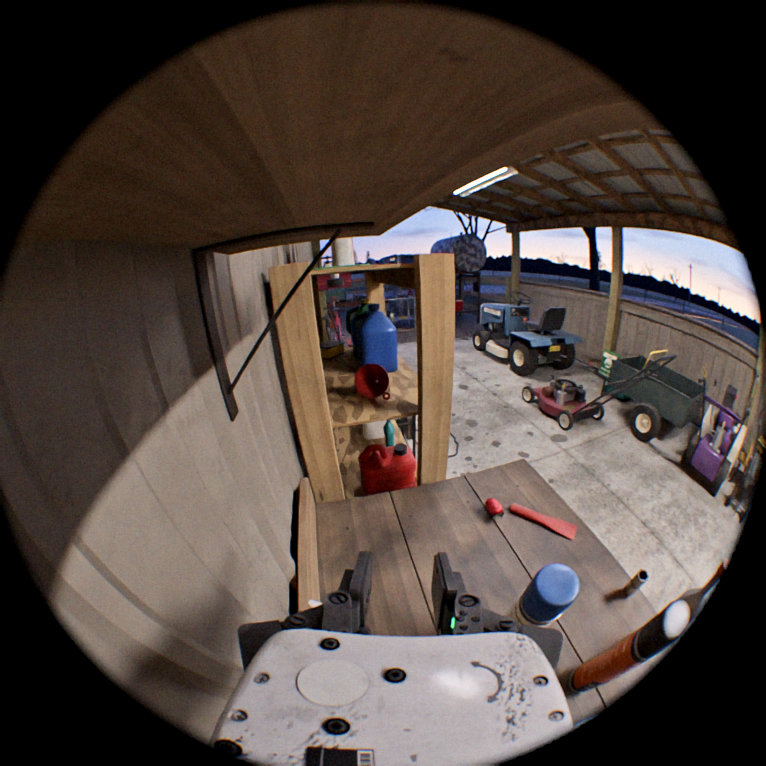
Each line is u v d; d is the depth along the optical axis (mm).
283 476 530
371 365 883
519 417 2619
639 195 1728
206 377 240
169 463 166
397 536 548
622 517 1286
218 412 257
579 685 161
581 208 3074
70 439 77
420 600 406
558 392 2461
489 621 88
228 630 163
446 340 669
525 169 2322
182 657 83
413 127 59
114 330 118
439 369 697
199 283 214
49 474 58
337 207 159
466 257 6003
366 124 57
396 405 824
